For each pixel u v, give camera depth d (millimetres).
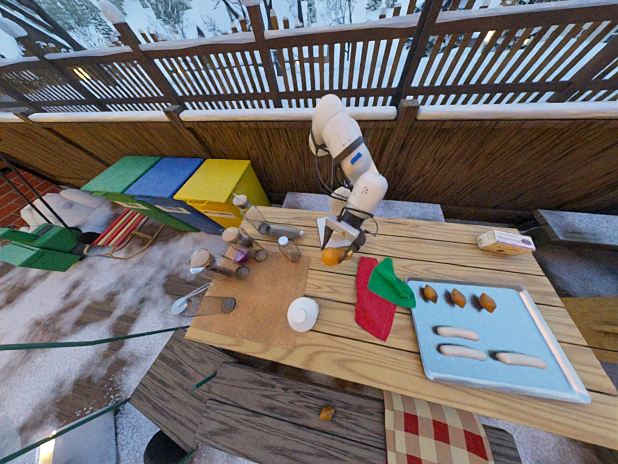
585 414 385
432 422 565
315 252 679
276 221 788
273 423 613
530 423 384
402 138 845
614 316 757
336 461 552
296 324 338
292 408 631
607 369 917
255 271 651
